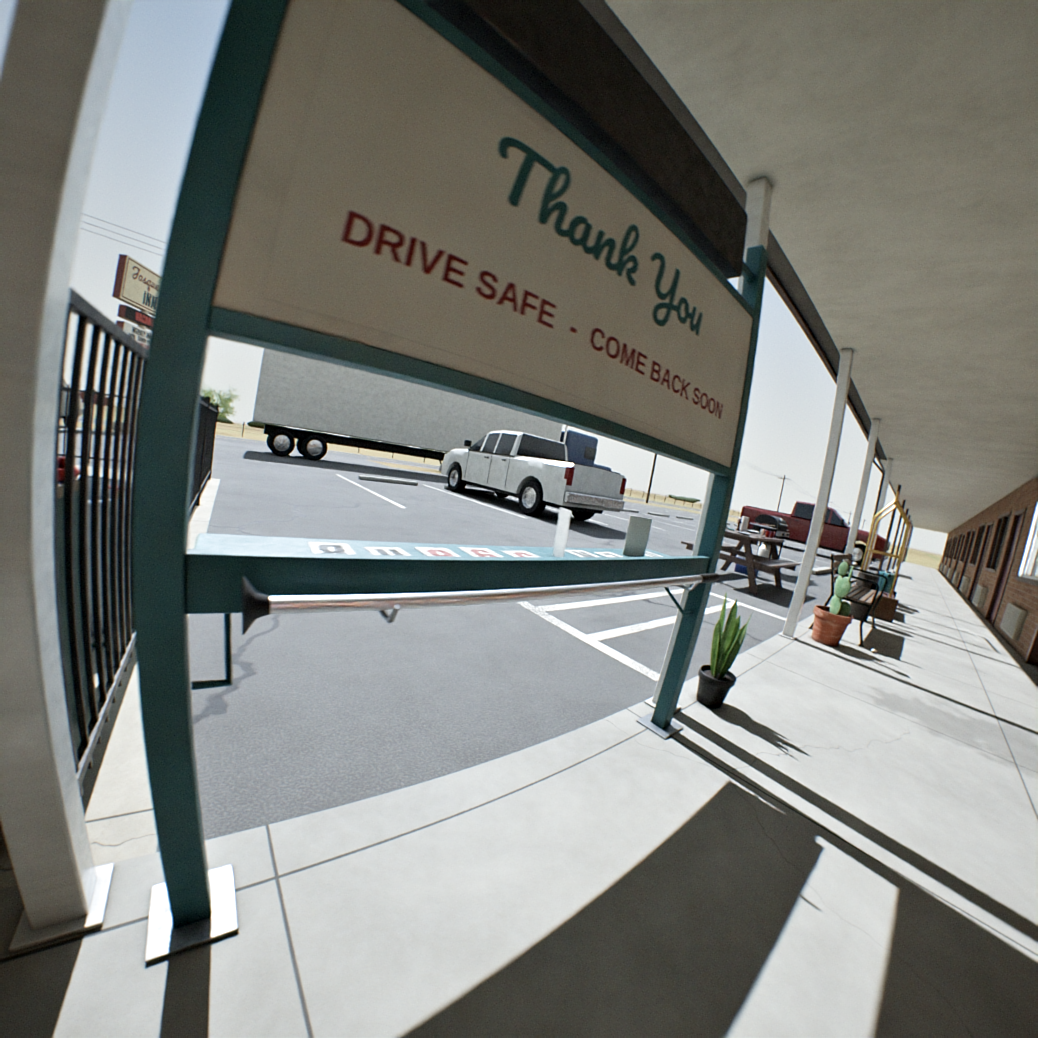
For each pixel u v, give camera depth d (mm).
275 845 807
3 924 472
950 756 1547
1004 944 681
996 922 740
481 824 1023
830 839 1053
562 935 731
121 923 545
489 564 886
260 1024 474
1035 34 690
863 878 903
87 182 438
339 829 903
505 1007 576
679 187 991
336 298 579
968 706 2132
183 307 453
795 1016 576
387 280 621
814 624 3272
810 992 619
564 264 835
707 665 2029
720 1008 595
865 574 4238
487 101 638
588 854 967
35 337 405
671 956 699
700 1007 597
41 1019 387
